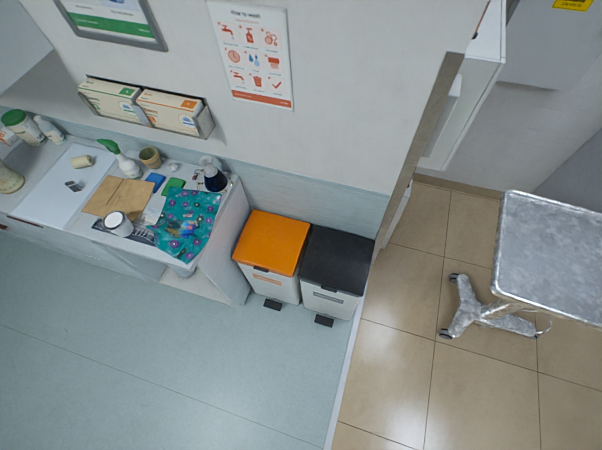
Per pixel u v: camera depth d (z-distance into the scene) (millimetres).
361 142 1044
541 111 1718
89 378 1875
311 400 1784
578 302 1099
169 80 1067
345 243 1543
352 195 1323
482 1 618
